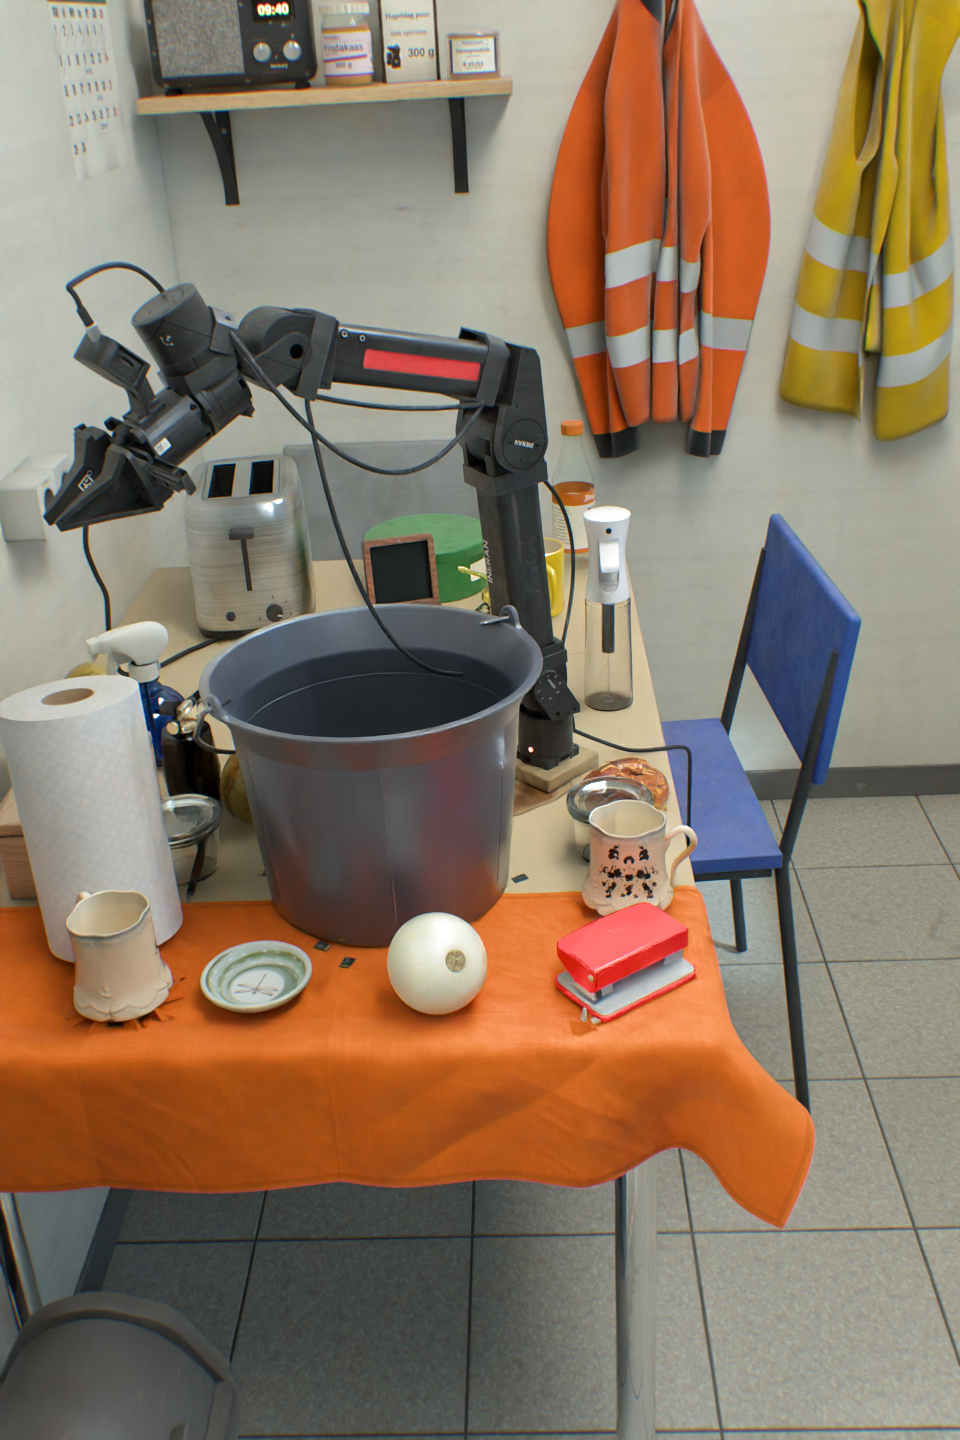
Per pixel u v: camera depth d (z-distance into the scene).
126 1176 1.209
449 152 2.396
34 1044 1.172
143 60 2.316
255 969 1.239
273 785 1.218
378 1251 1.901
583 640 1.888
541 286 2.490
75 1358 1.207
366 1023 1.177
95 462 1.183
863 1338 1.737
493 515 1.398
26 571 1.697
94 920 1.210
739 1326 1.762
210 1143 1.182
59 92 1.882
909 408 2.482
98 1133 1.189
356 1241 1.919
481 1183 2.003
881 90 2.241
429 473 2.582
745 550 2.697
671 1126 1.196
